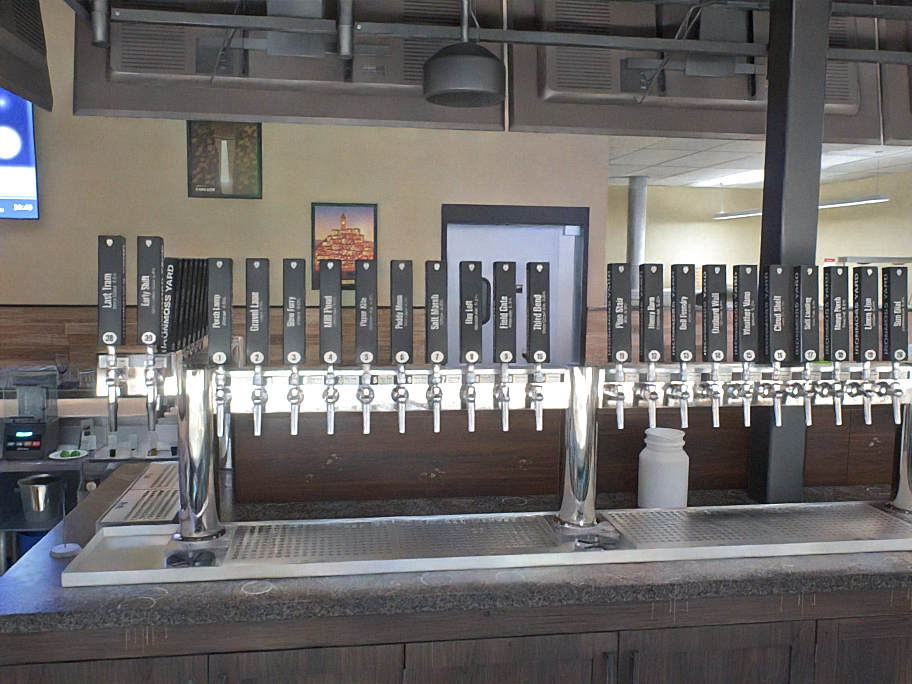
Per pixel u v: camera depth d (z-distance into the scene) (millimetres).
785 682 2081
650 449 2537
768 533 2254
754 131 3374
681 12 3315
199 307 2665
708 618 2022
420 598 1876
